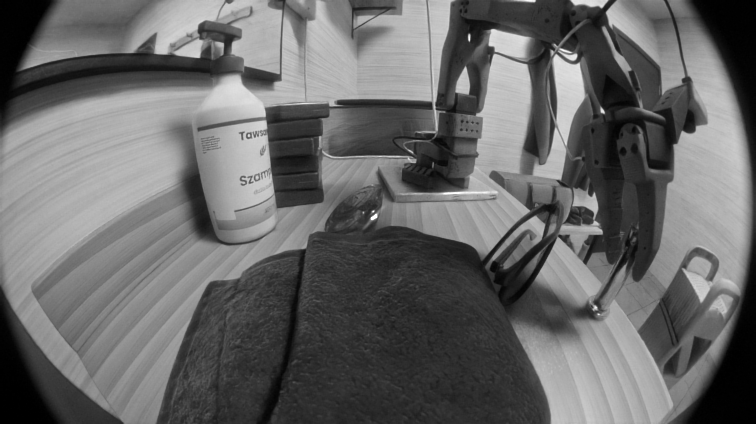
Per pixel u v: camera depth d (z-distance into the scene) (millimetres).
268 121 219
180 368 65
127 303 91
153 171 142
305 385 51
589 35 58
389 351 69
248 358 66
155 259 135
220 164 151
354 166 462
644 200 57
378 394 53
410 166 341
